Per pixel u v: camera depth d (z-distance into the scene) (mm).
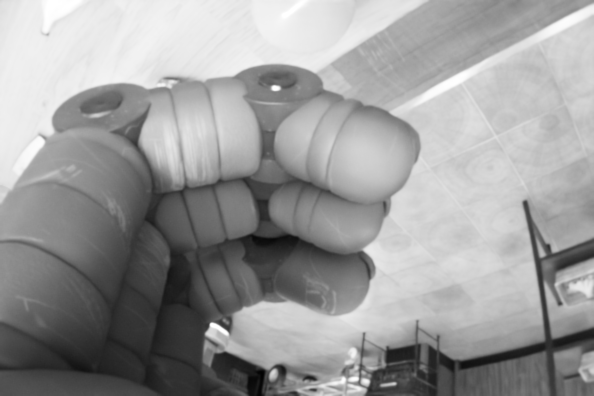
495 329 2774
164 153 68
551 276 1575
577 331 2675
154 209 87
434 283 2389
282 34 283
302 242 106
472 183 1721
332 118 70
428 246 2117
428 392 2868
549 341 1292
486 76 1320
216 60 399
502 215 1839
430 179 1751
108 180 56
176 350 89
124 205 58
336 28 282
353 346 3348
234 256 104
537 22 1119
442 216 1920
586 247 1390
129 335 67
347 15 282
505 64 1266
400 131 70
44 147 59
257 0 279
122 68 422
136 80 433
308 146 72
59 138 60
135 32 384
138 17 370
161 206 87
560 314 2494
